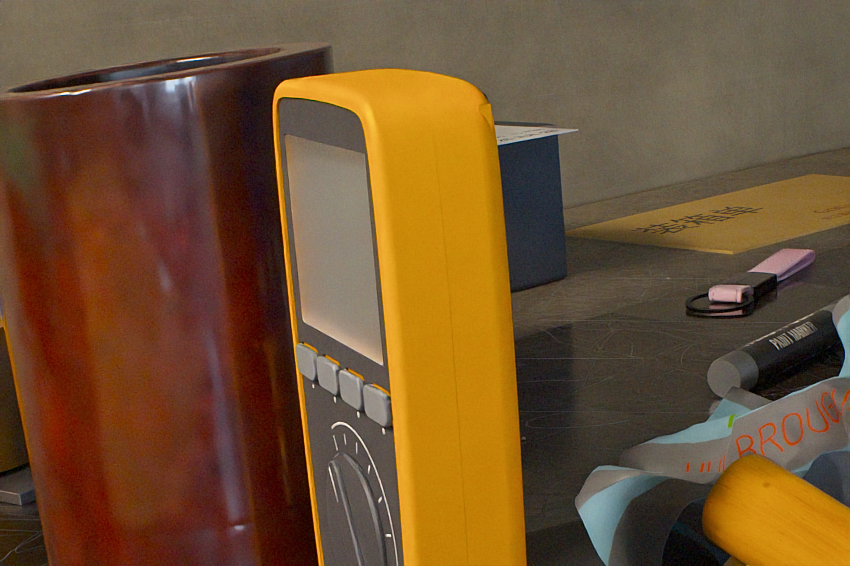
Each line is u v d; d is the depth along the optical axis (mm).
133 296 419
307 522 444
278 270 427
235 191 417
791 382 671
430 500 351
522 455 611
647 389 678
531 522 545
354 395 364
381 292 342
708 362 709
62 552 454
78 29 866
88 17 868
